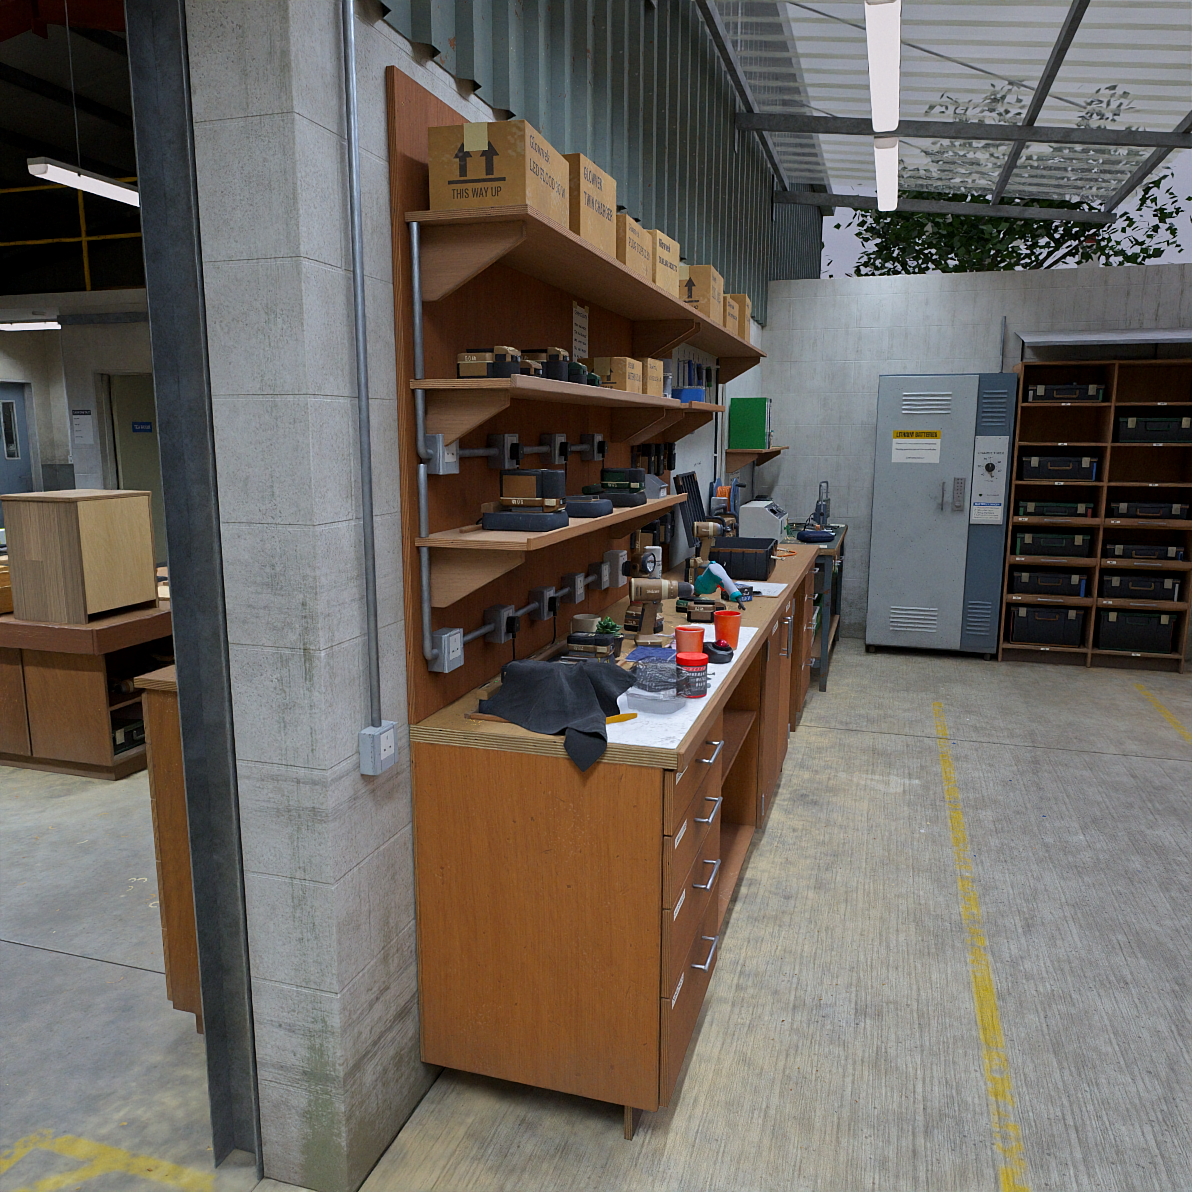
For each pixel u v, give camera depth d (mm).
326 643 1697
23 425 10156
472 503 2212
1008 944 2827
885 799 3943
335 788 1751
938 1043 2367
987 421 6079
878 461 6296
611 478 2758
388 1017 1994
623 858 1907
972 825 3684
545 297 2595
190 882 2280
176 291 1705
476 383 1853
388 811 1947
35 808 3820
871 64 3893
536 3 2392
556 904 1970
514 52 2266
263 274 1592
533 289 2508
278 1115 1894
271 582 1689
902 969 2693
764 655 3283
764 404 5489
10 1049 2333
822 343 6752
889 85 4117
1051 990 2594
